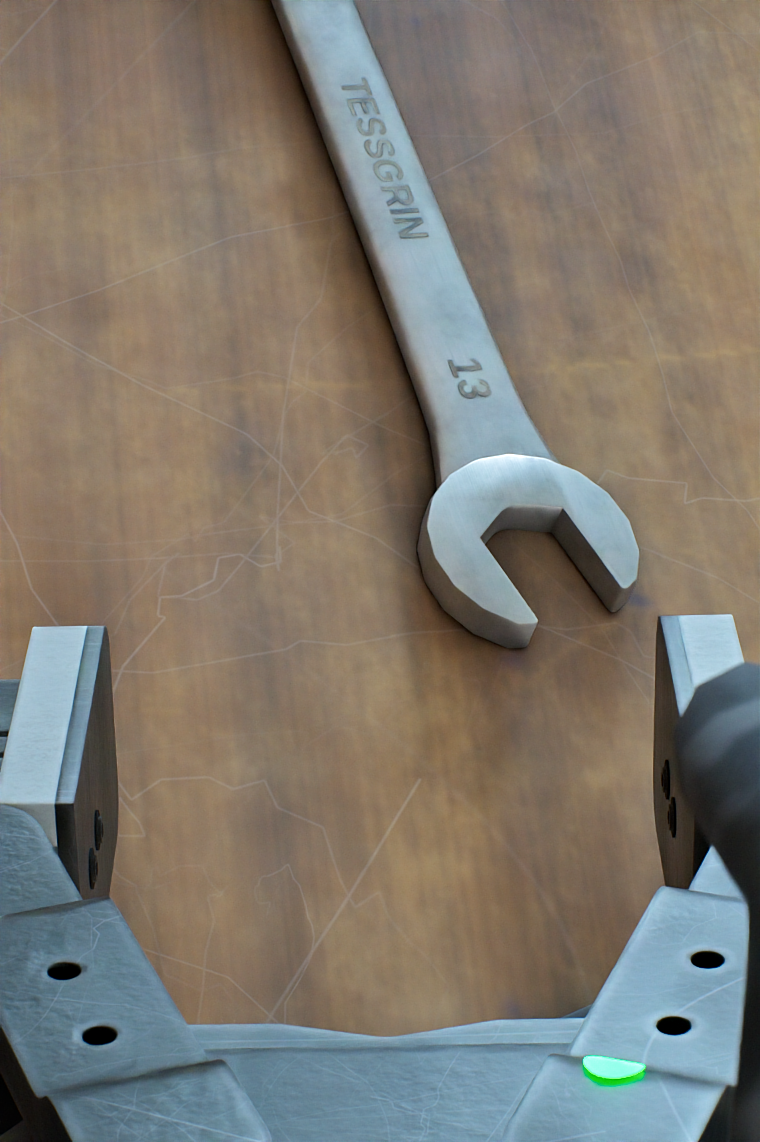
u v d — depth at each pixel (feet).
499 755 1.290
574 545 1.355
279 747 1.267
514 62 1.551
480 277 1.454
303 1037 0.730
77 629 0.928
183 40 1.506
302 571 1.325
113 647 1.278
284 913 1.220
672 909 0.736
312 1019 1.193
